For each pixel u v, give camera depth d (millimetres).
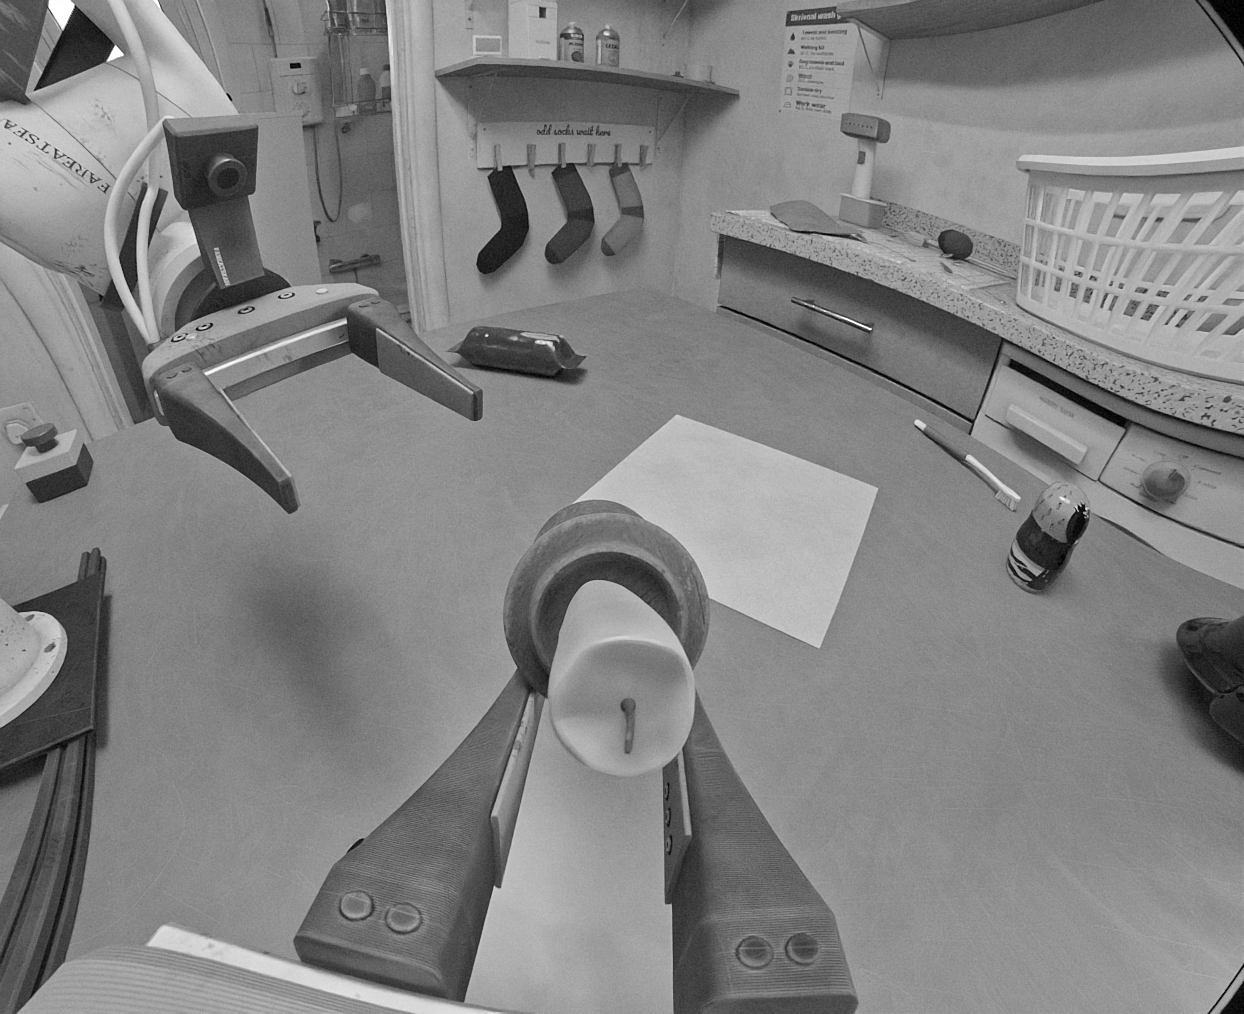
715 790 80
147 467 545
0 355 811
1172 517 513
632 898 243
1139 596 404
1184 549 513
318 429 608
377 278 2695
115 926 201
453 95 1132
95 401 966
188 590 398
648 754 51
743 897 58
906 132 1031
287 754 297
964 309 650
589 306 970
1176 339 474
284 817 263
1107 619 381
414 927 50
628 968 212
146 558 424
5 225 177
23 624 284
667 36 1334
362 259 2519
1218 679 282
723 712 337
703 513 497
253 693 329
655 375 734
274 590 406
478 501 505
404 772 297
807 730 324
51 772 240
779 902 57
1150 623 375
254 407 657
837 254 790
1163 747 282
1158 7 665
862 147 984
